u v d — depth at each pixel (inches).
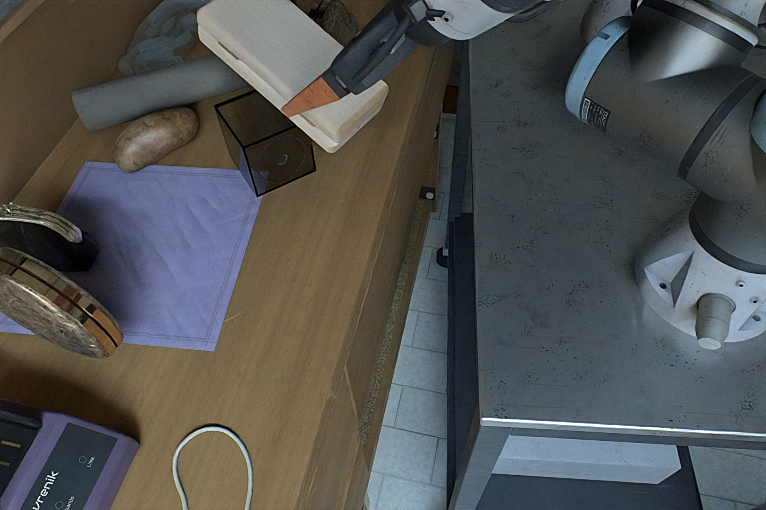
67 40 28.68
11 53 25.57
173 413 19.38
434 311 55.26
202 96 28.16
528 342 19.83
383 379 49.30
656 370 19.04
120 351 20.84
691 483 37.17
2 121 25.69
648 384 18.76
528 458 34.70
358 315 22.66
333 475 23.57
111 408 19.58
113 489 17.58
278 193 25.07
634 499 36.75
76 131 28.02
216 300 21.92
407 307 54.06
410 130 28.42
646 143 17.34
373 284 25.65
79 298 17.29
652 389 18.66
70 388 20.07
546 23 30.82
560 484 37.46
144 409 19.51
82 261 21.98
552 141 25.54
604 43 17.44
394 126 27.29
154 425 19.16
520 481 37.68
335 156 26.27
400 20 13.74
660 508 36.37
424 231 58.60
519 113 26.71
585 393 18.67
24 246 21.42
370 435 46.51
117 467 17.60
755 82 15.75
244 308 21.70
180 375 20.19
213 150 26.83
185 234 23.89
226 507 17.55
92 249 22.38
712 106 15.75
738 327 18.74
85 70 30.25
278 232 23.79
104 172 26.23
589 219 22.88
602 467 34.98
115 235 24.01
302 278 22.39
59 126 29.09
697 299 18.72
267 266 22.80
